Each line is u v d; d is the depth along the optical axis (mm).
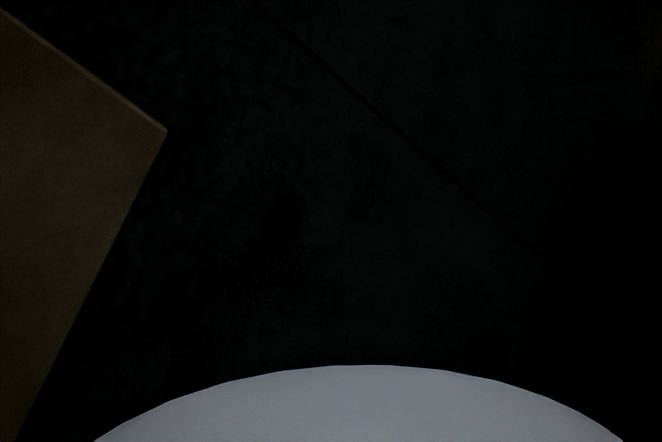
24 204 474
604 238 2196
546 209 2082
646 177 2197
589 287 2178
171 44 1532
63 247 489
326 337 1809
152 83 1525
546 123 2036
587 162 2129
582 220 2154
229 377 1704
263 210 1682
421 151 1858
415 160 1854
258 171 1663
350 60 1729
